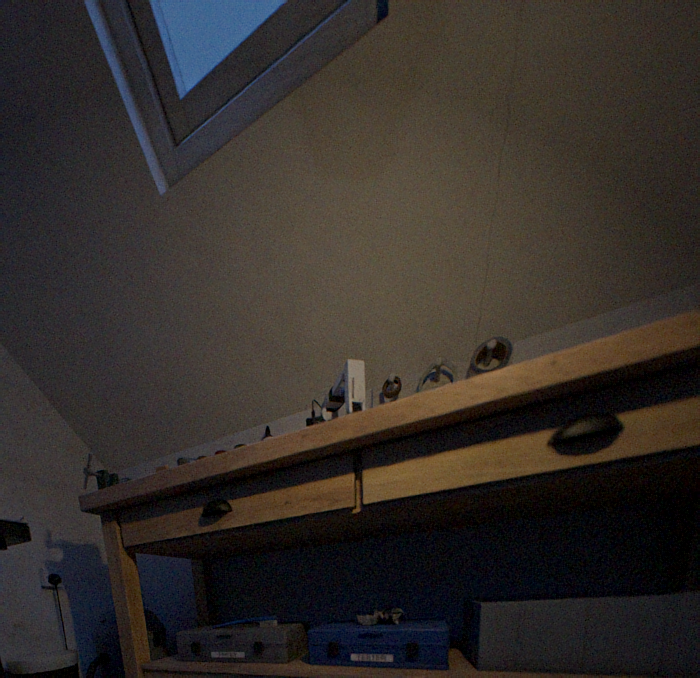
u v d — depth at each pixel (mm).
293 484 800
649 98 641
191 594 1686
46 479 1460
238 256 947
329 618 1399
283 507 822
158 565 1740
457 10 609
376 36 644
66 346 1251
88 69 739
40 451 1434
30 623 1409
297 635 1107
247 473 826
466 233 827
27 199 935
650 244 785
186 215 899
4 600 1318
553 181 740
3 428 1305
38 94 781
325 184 807
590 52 616
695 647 624
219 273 986
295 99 719
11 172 897
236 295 1021
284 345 1107
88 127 807
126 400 1386
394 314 984
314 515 807
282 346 1110
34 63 747
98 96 767
